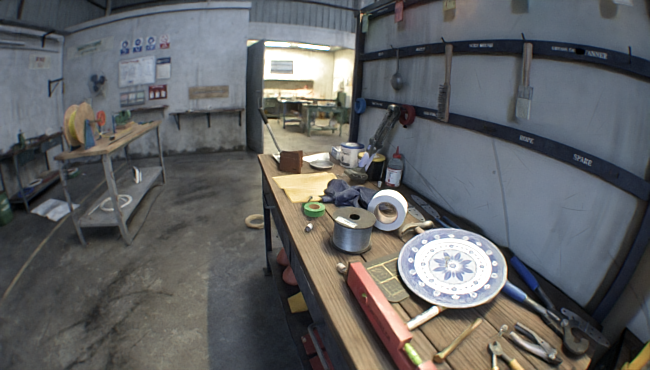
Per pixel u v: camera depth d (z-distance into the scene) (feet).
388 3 3.319
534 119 1.578
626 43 0.477
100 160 12.120
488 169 2.162
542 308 1.044
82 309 3.095
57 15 7.036
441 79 2.643
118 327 3.104
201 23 11.688
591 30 0.772
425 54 2.819
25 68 5.282
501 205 2.019
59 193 7.593
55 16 6.824
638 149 0.603
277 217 3.109
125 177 8.120
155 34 10.913
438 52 2.491
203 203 8.345
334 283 1.558
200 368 2.884
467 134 2.394
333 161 4.274
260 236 6.740
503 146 1.957
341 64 30.613
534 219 1.642
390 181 3.134
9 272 2.637
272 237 6.739
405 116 3.421
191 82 12.830
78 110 3.977
